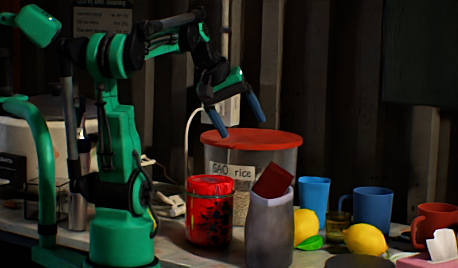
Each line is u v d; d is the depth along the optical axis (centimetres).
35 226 197.8
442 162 206.6
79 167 139.3
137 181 139.7
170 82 244.3
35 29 160.3
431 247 159.1
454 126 204.1
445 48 189.8
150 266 141.6
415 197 208.7
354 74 215.8
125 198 138.9
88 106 221.8
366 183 214.9
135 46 133.7
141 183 140.3
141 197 140.2
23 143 215.4
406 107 209.8
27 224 199.1
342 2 215.3
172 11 241.4
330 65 217.4
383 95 199.2
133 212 140.4
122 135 137.3
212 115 169.1
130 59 133.0
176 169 243.7
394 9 194.8
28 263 277.7
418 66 193.8
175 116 241.9
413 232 180.8
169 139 246.6
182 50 153.2
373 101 211.6
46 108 217.2
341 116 218.9
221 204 185.8
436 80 192.4
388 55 197.1
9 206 211.0
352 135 217.9
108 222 140.2
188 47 151.9
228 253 183.3
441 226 181.0
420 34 192.7
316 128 220.2
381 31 208.6
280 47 223.6
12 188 215.5
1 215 205.6
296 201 228.0
